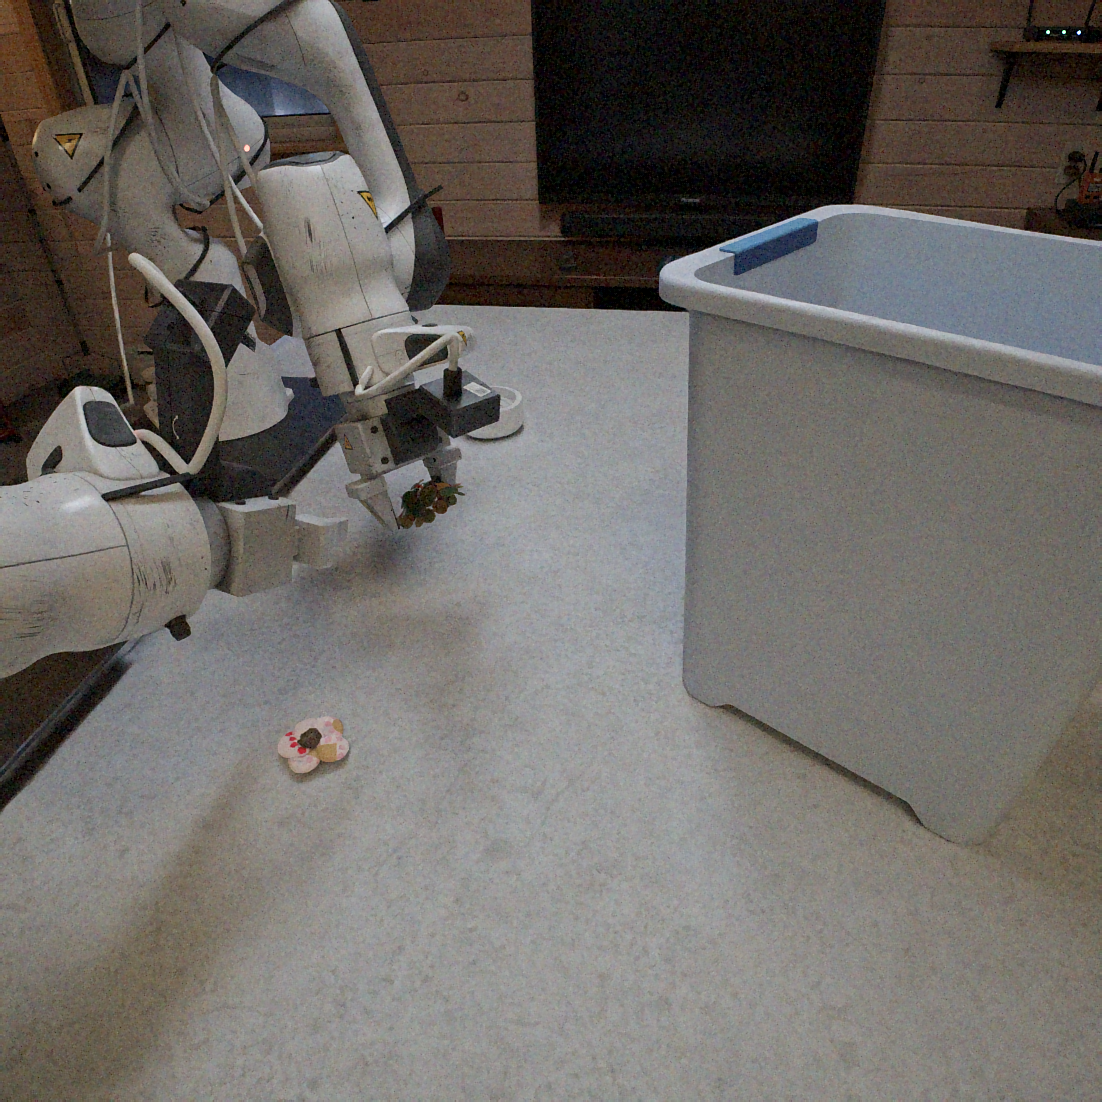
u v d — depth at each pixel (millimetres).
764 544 474
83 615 320
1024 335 515
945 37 1973
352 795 539
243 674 646
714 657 563
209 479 402
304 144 2454
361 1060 395
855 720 494
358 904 470
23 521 296
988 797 450
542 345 1285
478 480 909
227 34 531
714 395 444
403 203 634
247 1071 391
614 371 1178
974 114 2064
